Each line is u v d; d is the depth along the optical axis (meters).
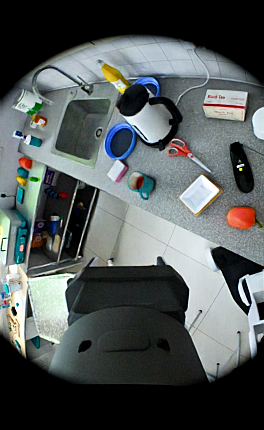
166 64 0.576
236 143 0.499
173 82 0.644
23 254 1.518
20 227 1.436
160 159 0.679
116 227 1.917
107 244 1.991
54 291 1.011
